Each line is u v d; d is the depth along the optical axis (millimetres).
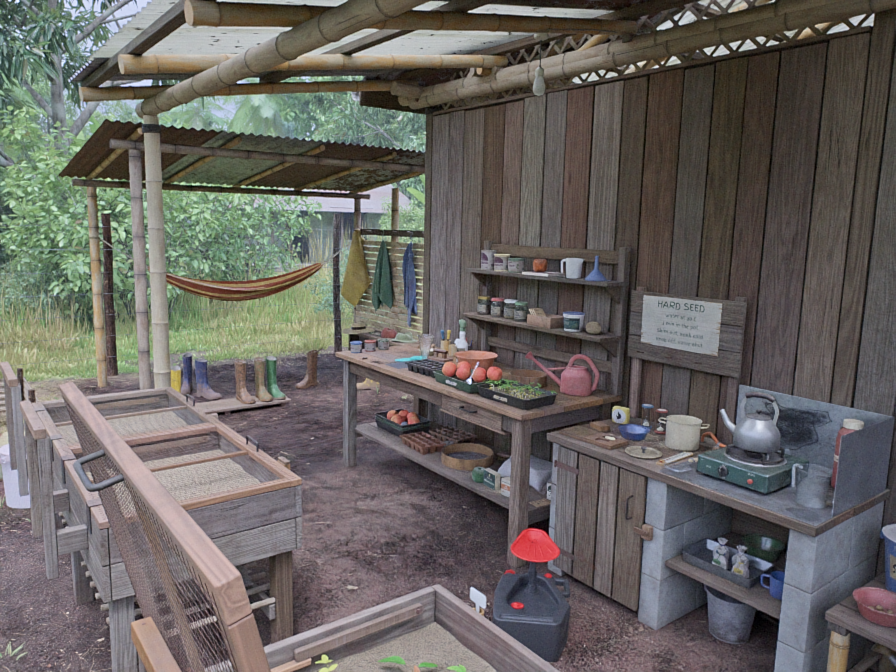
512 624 2720
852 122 2744
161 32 2677
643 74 3514
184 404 3738
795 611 2466
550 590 2970
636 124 3569
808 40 2854
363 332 7978
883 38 2632
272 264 12774
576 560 3283
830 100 2804
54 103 13981
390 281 7904
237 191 7612
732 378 3190
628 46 3458
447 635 1888
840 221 2808
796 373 3000
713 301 3219
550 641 2714
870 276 2734
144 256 5435
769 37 3017
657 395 3590
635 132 3577
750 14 2947
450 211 4885
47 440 2337
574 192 3943
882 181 2674
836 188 2811
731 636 2882
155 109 3784
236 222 12504
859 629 2294
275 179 7652
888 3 2546
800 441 2953
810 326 2937
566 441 3257
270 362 6494
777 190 3006
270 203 12188
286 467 2820
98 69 3529
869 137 2696
